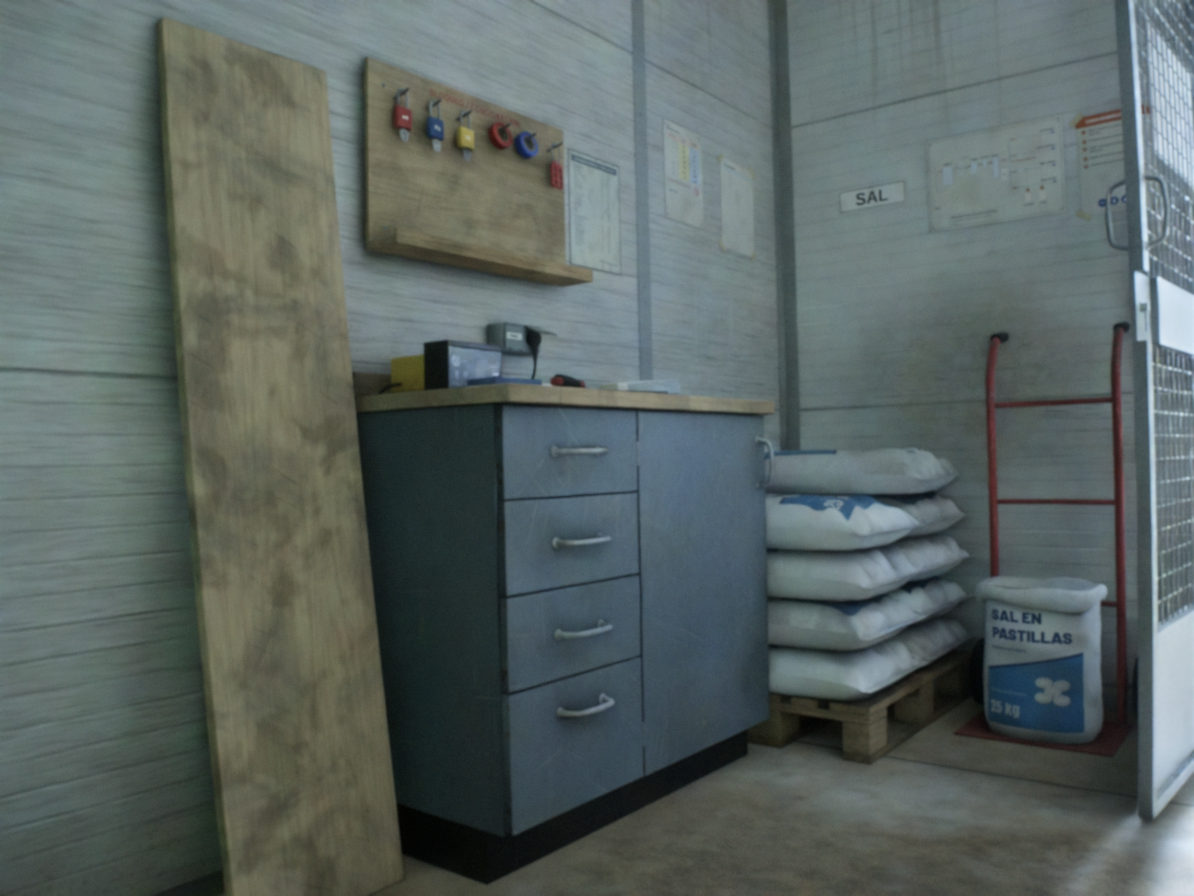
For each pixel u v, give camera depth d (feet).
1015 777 7.257
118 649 5.122
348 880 5.411
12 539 4.711
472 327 7.272
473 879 5.713
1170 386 8.715
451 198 6.986
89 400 5.032
